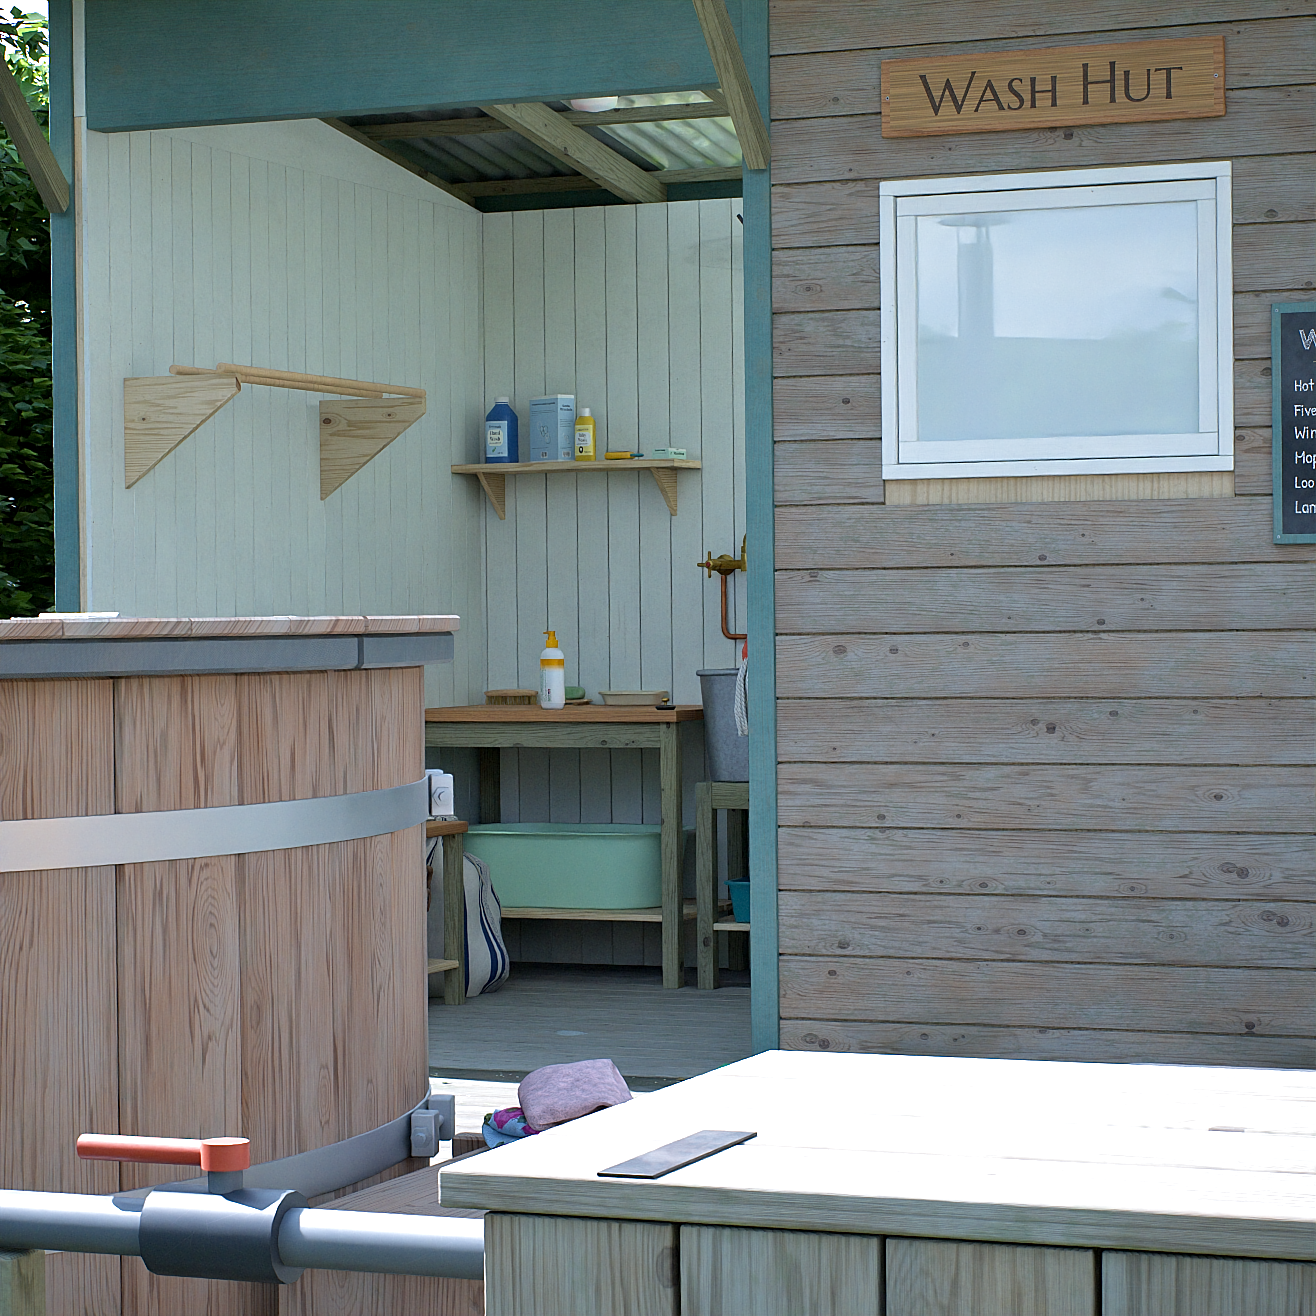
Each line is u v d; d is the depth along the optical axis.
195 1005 2.767
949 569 7.054
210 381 7.865
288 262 8.711
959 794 7.054
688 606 9.549
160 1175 2.737
